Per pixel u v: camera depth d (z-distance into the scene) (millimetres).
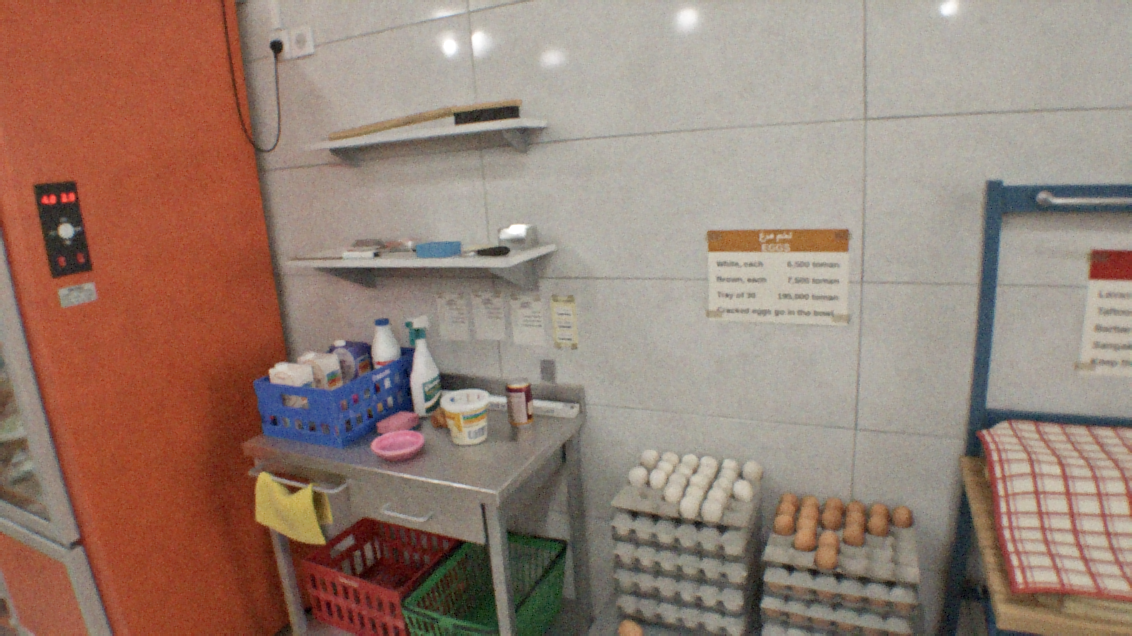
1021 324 1240
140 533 1655
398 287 1893
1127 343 1162
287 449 1595
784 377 1477
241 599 1954
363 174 1850
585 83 1510
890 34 1221
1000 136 1181
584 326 1664
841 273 1368
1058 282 1194
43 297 1425
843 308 1383
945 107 1210
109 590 1604
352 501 1529
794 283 1416
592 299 1637
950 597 1378
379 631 1721
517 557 1884
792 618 1315
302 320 2099
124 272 1604
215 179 1837
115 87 1552
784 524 1373
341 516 2253
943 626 1400
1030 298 1223
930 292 1302
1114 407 1196
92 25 1484
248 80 1959
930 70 1206
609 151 1526
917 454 1387
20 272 1412
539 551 1906
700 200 1463
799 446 1498
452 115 1582
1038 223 1187
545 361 1731
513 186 1655
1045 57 1116
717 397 1558
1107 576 825
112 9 1526
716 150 1421
